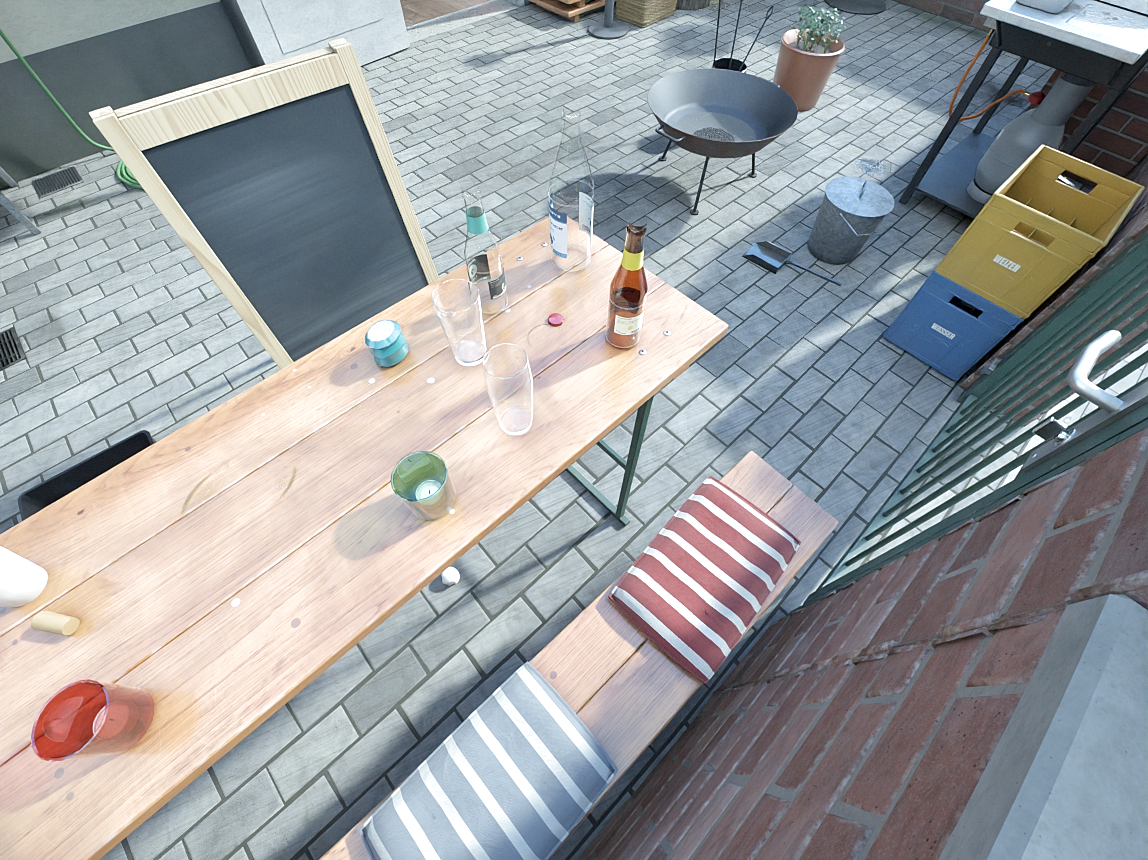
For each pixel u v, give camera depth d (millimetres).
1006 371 1505
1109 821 251
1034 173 1570
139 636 596
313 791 1131
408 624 1330
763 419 1695
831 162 2553
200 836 1081
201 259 1163
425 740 1189
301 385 801
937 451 1508
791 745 595
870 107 2876
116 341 1849
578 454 752
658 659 859
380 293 1496
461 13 3540
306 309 1385
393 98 2861
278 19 2609
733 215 2300
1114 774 262
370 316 1516
